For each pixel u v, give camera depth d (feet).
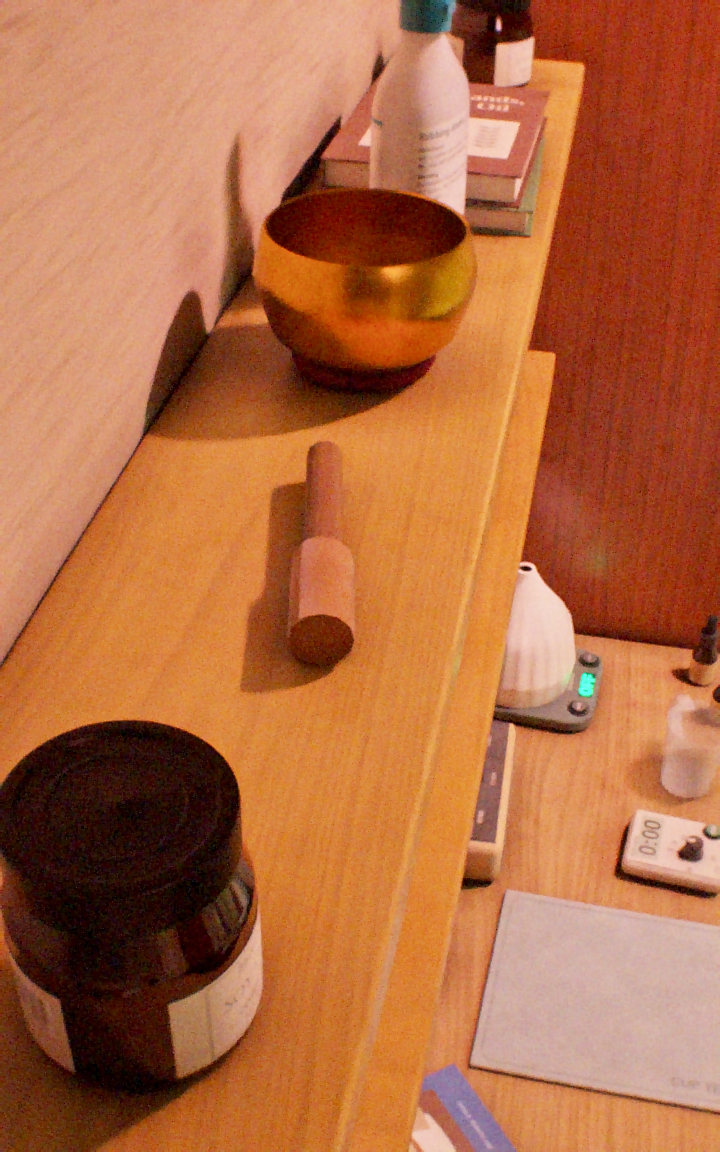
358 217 2.663
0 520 1.857
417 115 2.649
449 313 2.423
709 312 4.874
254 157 2.895
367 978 1.488
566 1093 4.050
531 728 5.351
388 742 1.789
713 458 5.219
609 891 4.692
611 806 5.018
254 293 2.863
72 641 1.944
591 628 5.813
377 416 2.460
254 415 2.457
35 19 1.730
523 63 3.985
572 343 5.059
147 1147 1.316
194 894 1.233
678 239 4.738
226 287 2.821
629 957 4.440
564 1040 4.181
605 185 4.678
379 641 1.954
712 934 4.516
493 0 3.845
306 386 2.544
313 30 3.262
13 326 1.811
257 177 2.942
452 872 2.972
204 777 1.318
